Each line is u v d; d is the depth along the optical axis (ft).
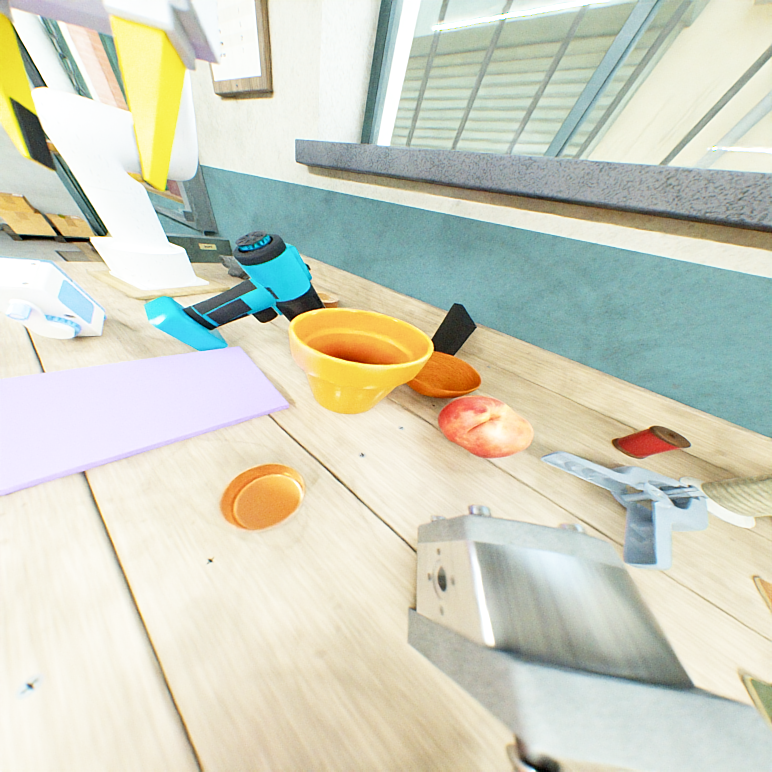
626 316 1.071
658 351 1.065
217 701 0.374
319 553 0.554
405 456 0.824
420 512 0.675
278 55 1.433
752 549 0.776
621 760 0.209
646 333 1.059
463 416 0.765
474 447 0.758
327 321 0.858
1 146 7.666
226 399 0.844
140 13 0.363
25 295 0.792
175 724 0.353
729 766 0.217
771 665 0.539
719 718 0.240
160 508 0.568
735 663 0.530
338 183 1.632
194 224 3.028
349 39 1.315
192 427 0.727
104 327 1.107
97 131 0.993
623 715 0.230
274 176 1.972
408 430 0.928
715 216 0.755
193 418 0.754
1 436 0.605
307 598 0.488
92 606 0.428
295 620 0.460
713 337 0.943
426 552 0.502
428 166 1.174
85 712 0.347
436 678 0.433
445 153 1.104
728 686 0.497
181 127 1.085
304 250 2.226
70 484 0.575
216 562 0.507
